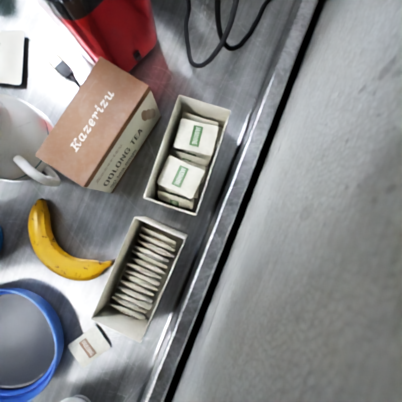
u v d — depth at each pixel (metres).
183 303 0.328
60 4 0.265
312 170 0.163
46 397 0.423
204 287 0.327
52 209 0.437
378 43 0.138
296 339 0.106
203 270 0.328
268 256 0.184
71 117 0.330
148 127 0.411
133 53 0.403
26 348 0.422
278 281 0.149
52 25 0.452
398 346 0.061
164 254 0.389
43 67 0.449
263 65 0.440
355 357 0.073
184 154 0.390
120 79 0.331
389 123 0.100
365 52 0.150
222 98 0.439
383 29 0.138
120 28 0.341
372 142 0.107
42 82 0.448
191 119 0.397
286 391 0.099
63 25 0.312
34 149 0.367
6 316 0.426
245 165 0.332
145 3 0.342
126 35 0.360
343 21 0.226
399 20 0.124
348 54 0.179
